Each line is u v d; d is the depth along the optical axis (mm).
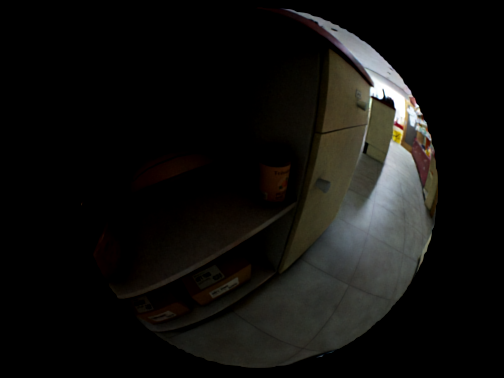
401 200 1259
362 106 372
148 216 325
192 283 424
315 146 322
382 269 673
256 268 647
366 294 563
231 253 540
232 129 500
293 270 757
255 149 453
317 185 389
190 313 429
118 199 353
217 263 502
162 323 328
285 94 309
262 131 406
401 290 423
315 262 792
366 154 2178
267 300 619
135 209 335
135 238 265
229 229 325
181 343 306
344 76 265
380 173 1711
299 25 111
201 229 318
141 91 385
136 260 223
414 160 2751
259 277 611
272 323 514
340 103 303
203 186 434
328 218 747
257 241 651
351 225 1009
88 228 180
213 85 487
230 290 533
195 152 399
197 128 667
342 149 436
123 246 221
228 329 471
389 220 1028
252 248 717
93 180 348
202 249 279
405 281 475
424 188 1362
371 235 921
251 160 485
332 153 387
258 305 595
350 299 568
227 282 477
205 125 632
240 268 495
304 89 271
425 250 417
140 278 194
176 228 311
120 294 127
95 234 211
